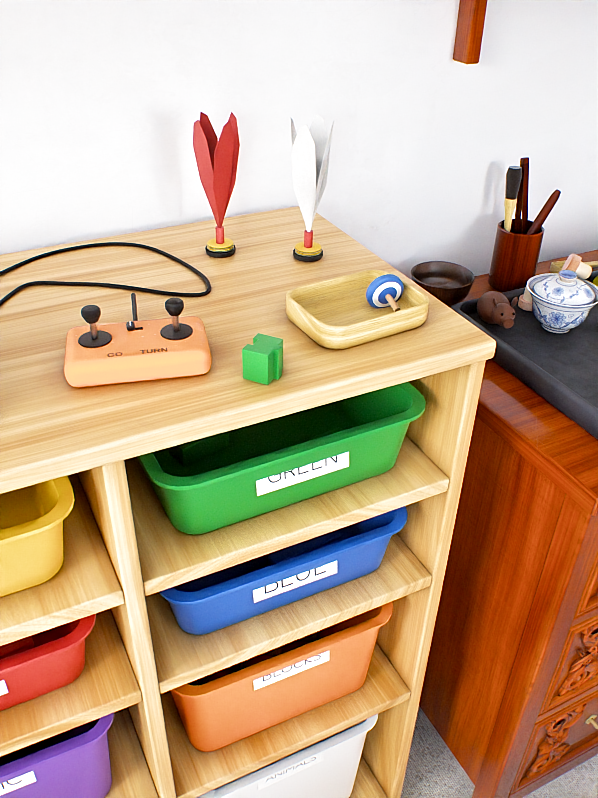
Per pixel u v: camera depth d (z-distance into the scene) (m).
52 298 0.735
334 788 1.115
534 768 1.134
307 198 0.783
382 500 0.750
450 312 0.725
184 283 0.767
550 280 0.972
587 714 1.130
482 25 0.928
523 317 1.023
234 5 0.816
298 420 0.853
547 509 0.852
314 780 1.066
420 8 0.917
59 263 0.803
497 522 0.948
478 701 1.101
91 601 0.638
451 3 0.932
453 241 1.143
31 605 0.632
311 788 1.077
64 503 0.615
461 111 1.024
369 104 0.955
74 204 0.852
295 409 0.611
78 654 0.715
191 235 0.873
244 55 0.850
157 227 0.913
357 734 1.019
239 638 0.788
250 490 0.693
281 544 0.712
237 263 0.810
